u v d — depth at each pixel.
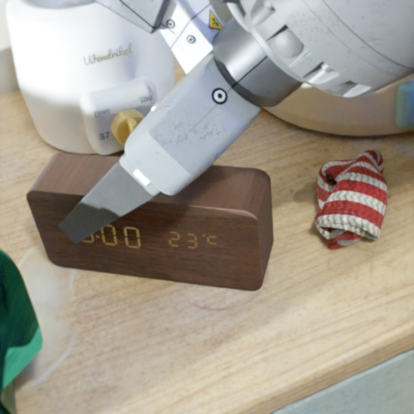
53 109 0.529
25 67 0.522
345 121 0.526
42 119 0.547
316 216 0.461
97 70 0.506
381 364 0.420
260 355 0.394
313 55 0.275
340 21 0.259
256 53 0.311
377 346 0.395
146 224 0.414
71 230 0.423
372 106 0.513
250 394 0.376
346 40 0.264
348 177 0.460
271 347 0.398
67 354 0.408
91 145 0.535
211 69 0.323
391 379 0.435
